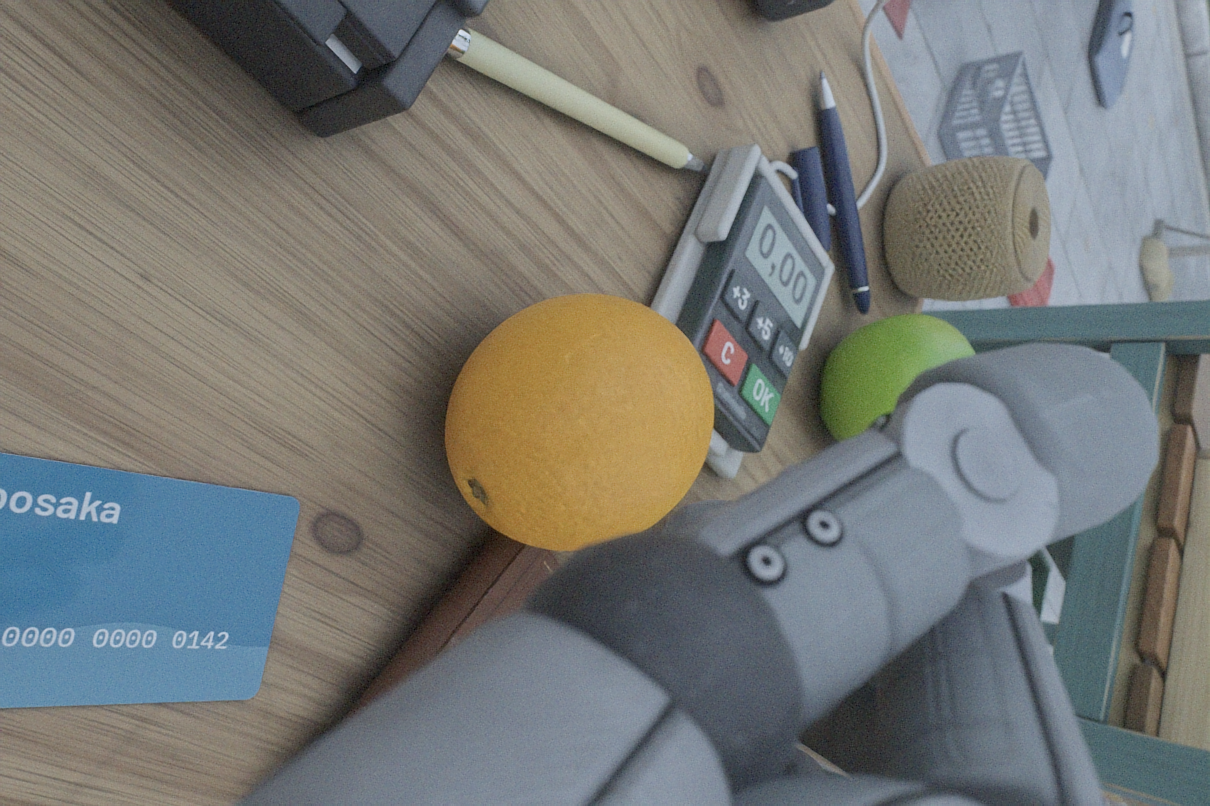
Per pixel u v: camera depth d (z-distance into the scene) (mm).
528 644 55
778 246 366
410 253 259
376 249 251
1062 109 3264
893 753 70
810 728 119
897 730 72
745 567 62
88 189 195
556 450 223
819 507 68
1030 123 2991
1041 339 655
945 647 79
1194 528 578
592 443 223
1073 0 3324
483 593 264
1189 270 5365
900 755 68
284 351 231
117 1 198
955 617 84
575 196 310
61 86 191
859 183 473
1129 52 3678
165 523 209
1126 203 4078
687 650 56
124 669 203
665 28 345
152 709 209
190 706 216
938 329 407
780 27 408
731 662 57
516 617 59
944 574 70
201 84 213
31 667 189
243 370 223
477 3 213
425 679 54
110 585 201
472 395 235
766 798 55
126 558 203
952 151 2419
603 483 227
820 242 424
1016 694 71
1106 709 508
